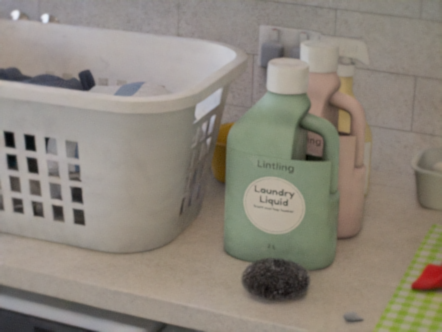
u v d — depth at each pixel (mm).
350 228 1657
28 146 1659
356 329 1394
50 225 1604
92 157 1519
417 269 1565
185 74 1776
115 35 1806
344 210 1642
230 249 1585
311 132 1614
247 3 1954
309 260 1545
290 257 1547
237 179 1541
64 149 1530
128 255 1586
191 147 1592
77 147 1546
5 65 1880
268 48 1931
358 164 1637
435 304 1463
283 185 1514
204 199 1800
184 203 1641
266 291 1444
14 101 1522
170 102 1457
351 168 1621
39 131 1531
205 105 1764
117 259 1572
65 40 1839
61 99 1471
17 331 1611
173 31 2027
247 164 1524
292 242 1538
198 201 1704
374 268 1568
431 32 1841
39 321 1590
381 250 1628
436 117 1884
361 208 1667
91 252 1592
